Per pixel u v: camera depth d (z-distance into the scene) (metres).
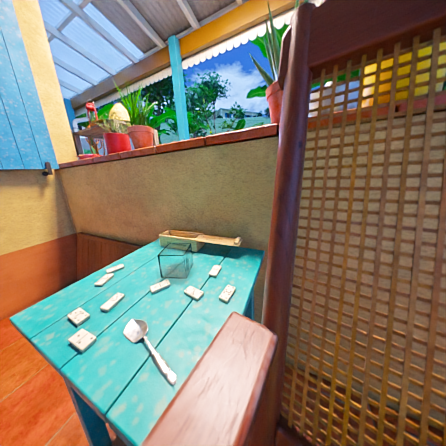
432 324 0.141
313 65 0.199
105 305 0.369
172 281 0.451
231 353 0.180
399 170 0.415
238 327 0.209
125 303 0.383
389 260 0.467
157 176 0.798
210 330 0.304
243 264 0.510
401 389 0.149
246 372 0.162
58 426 0.566
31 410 0.611
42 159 1.112
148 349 0.277
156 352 0.264
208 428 0.128
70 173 1.177
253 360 0.172
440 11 0.141
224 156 0.618
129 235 1.024
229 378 0.158
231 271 0.478
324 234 0.526
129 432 0.188
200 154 0.662
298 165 0.201
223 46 2.036
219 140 0.599
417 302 0.460
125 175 0.905
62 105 1.258
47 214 1.208
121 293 0.417
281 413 0.207
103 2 1.904
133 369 0.250
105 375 0.245
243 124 8.377
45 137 1.119
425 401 0.141
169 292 0.409
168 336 0.297
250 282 0.426
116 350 0.279
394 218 0.441
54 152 1.163
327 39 0.190
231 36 1.961
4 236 1.032
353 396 0.592
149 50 2.530
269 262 0.213
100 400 0.217
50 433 0.552
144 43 2.401
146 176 0.833
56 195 1.248
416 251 0.149
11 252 1.058
